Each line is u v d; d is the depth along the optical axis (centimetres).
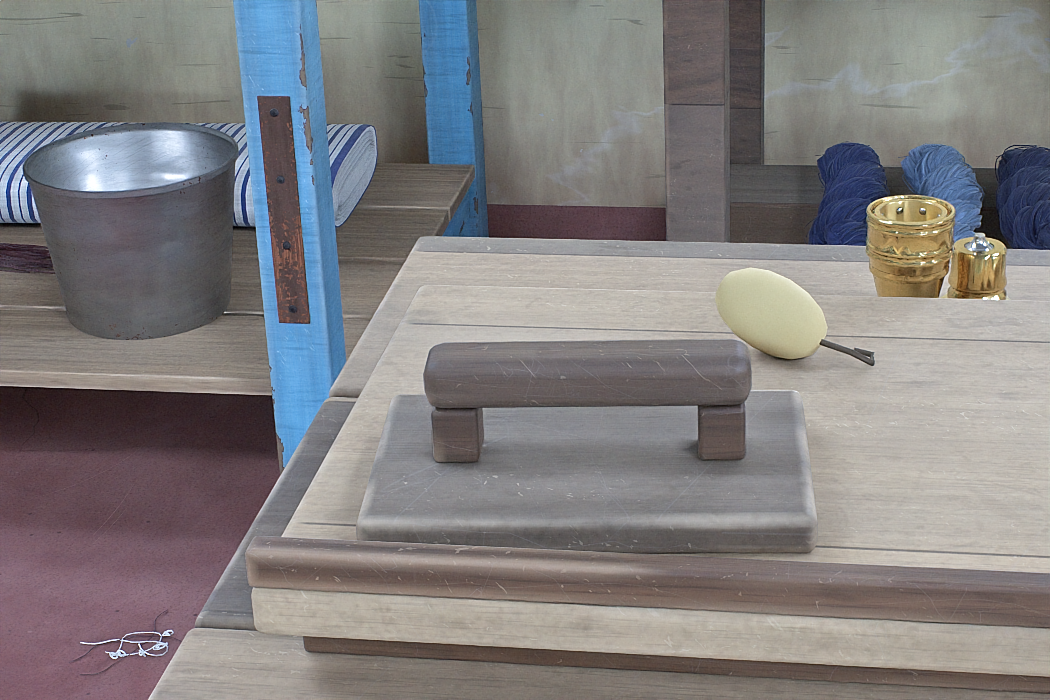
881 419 78.2
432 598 68.1
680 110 210.8
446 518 69.9
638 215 282.5
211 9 280.7
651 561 66.7
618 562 66.7
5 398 259.4
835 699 68.2
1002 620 64.8
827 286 99.2
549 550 67.6
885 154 273.6
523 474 72.4
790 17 268.4
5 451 246.1
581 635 67.5
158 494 234.8
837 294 98.3
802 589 65.5
